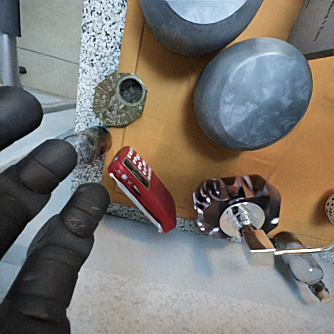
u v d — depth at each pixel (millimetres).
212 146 266
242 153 269
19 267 220
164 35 164
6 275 209
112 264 251
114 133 263
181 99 241
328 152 265
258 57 153
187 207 312
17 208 72
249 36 211
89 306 202
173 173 286
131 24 210
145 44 217
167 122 254
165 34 162
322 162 271
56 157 86
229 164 277
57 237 78
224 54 170
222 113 172
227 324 221
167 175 288
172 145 268
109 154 276
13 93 68
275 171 279
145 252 282
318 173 278
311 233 326
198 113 196
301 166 275
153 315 210
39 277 66
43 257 72
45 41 995
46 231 81
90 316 195
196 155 273
